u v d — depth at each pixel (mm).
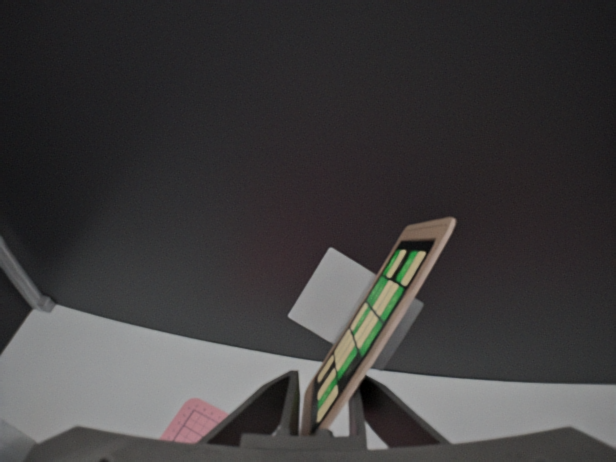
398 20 186
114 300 452
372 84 212
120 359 442
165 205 316
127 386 414
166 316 442
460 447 61
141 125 267
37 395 401
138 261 380
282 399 127
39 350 453
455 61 192
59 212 361
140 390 410
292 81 222
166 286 398
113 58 234
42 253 427
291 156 257
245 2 196
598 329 299
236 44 214
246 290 368
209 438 99
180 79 236
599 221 230
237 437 109
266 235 312
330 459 61
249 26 205
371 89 215
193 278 376
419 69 200
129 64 235
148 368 432
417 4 178
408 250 142
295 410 114
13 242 432
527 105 197
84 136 286
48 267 446
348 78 213
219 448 64
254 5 196
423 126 222
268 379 415
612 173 206
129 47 227
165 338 464
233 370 426
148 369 431
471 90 200
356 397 108
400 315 106
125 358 443
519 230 253
